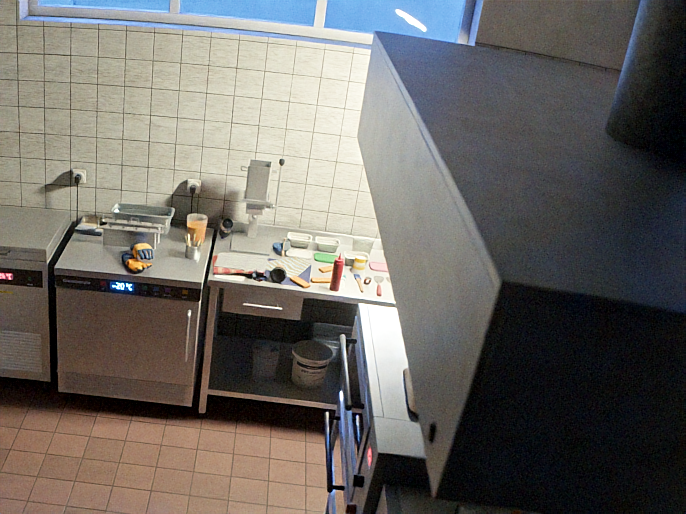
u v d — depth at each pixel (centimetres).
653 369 102.4
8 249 436.7
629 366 102.7
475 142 146.4
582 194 129.0
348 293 424.5
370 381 258.0
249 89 426.7
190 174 461.9
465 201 119.5
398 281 166.7
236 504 429.3
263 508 428.1
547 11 377.2
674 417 106.4
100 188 473.8
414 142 161.5
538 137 155.2
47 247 436.2
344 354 282.2
